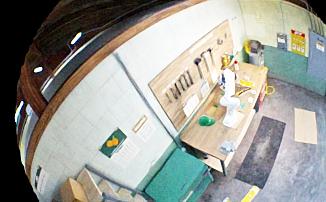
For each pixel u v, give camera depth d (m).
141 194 1.777
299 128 2.369
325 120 2.097
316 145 1.943
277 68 3.165
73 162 0.983
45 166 0.710
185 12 1.455
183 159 1.934
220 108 2.279
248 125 2.707
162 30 1.332
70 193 0.728
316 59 1.902
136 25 1.076
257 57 2.811
